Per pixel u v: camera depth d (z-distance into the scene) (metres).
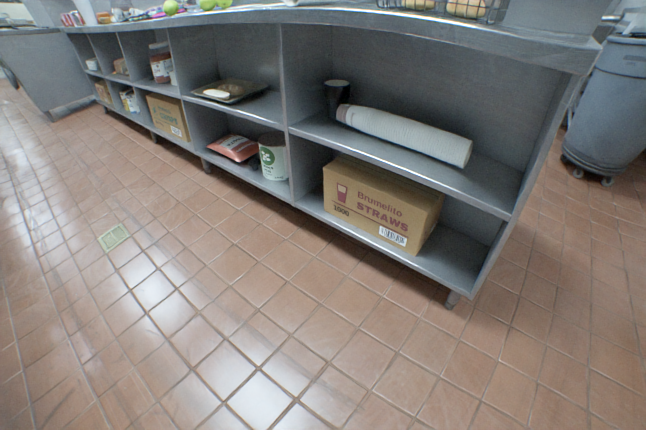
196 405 0.792
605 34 1.994
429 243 1.055
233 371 0.887
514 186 0.750
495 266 1.178
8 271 1.163
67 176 1.824
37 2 2.294
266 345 0.961
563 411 0.725
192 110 1.461
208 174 1.726
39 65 2.457
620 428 0.691
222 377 0.869
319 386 0.855
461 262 0.984
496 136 0.809
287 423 0.767
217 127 1.644
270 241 1.319
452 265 0.976
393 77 0.924
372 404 0.807
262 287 1.139
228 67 1.410
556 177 1.694
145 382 0.832
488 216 0.973
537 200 1.509
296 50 0.876
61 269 1.177
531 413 0.730
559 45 0.395
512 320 0.982
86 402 0.764
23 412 0.740
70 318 0.987
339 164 1.074
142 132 2.272
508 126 0.767
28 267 1.181
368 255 1.251
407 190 0.957
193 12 1.031
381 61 0.915
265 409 0.797
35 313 0.996
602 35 2.006
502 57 0.670
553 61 0.412
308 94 1.017
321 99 1.086
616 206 1.462
